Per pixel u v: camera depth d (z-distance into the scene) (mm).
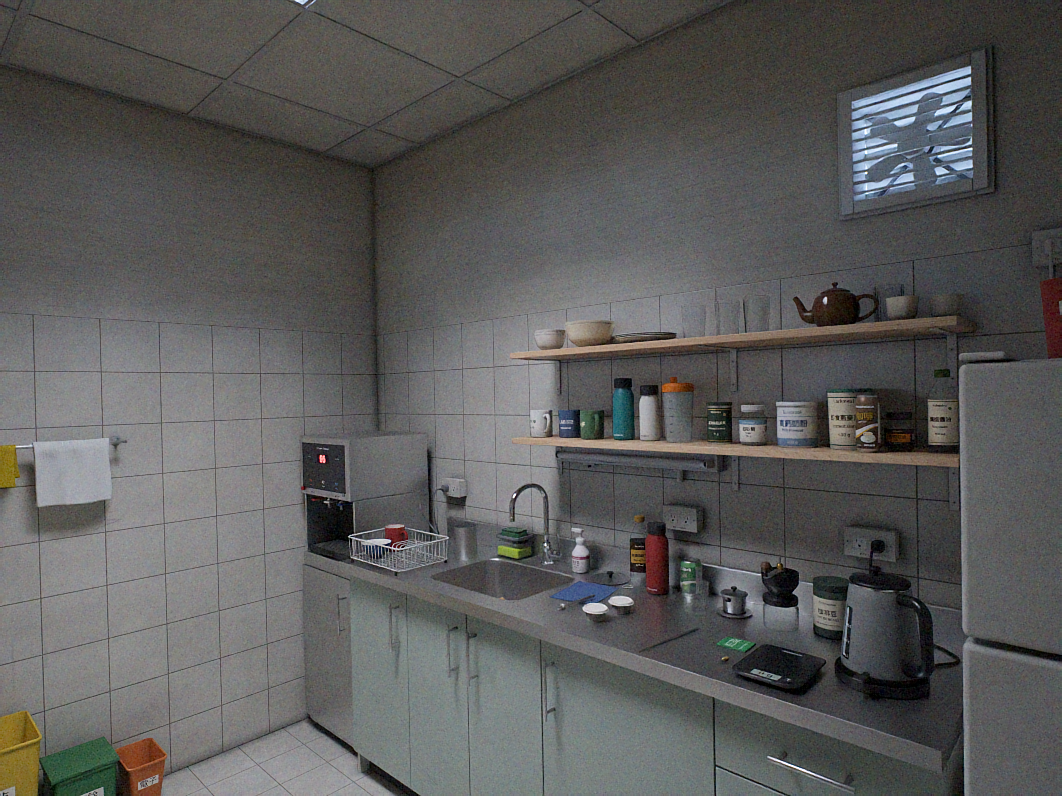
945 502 1556
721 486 1960
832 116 1717
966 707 972
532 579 2331
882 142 1736
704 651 1542
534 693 1821
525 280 2514
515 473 2574
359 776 2486
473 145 2708
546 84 2402
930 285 1568
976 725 962
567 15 1966
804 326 1779
